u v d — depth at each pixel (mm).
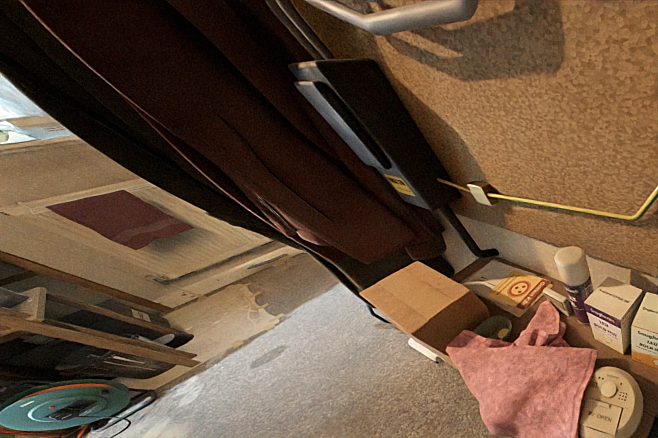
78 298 1483
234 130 299
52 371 1381
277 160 332
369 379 1270
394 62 262
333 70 249
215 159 302
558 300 405
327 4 207
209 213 466
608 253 332
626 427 276
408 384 1238
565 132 224
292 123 337
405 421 1110
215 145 298
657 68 156
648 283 365
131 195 1426
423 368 1299
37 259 1359
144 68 252
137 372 1294
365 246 444
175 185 419
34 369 1337
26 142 1243
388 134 302
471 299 390
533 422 302
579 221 311
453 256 775
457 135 301
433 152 352
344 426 1108
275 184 341
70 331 1079
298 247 588
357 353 1390
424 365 1312
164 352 1339
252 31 292
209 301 1784
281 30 295
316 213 379
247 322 1610
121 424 1168
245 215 497
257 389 1262
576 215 305
